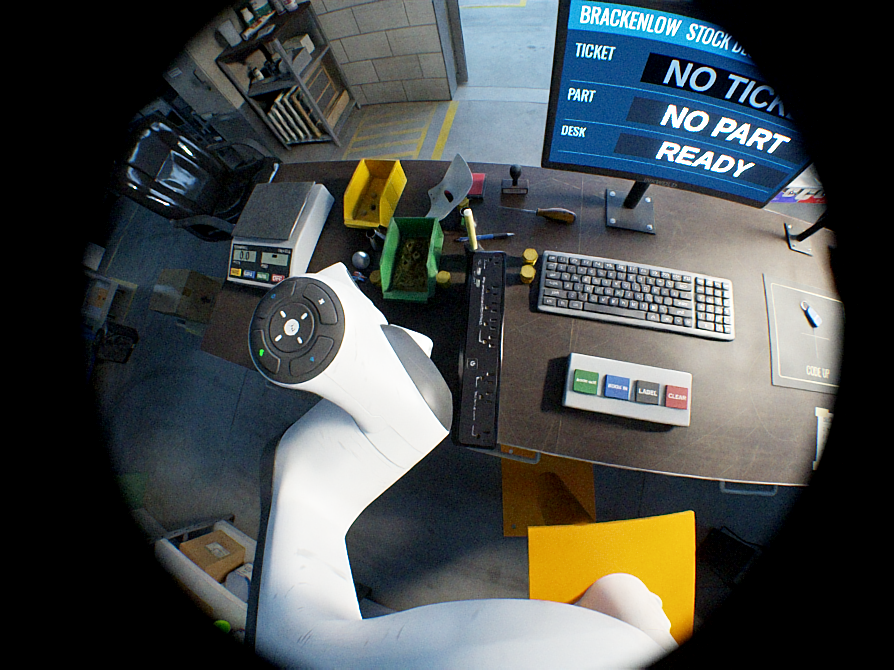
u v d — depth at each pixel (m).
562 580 0.438
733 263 0.541
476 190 0.675
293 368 0.157
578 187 0.653
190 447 1.576
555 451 0.499
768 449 0.424
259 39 1.298
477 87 2.112
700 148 0.366
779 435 0.426
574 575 0.438
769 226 0.548
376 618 0.072
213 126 1.891
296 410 1.540
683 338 0.517
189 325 1.699
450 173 0.656
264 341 0.160
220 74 1.490
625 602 0.357
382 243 0.667
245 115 1.794
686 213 0.592
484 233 0.652
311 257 0.712
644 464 0.466
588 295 0.555
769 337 0.483
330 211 0.749
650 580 0.410
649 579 0.411
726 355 0.492
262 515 0.159
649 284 0.539
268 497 0.168
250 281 0.673
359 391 0.179
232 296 0.724
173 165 1.193
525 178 0.682
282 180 0.829
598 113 0.374
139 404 1.757
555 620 0.051
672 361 0.509
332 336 0.164
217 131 1.948
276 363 0.157
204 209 1.392
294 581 0.107
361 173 0.697
